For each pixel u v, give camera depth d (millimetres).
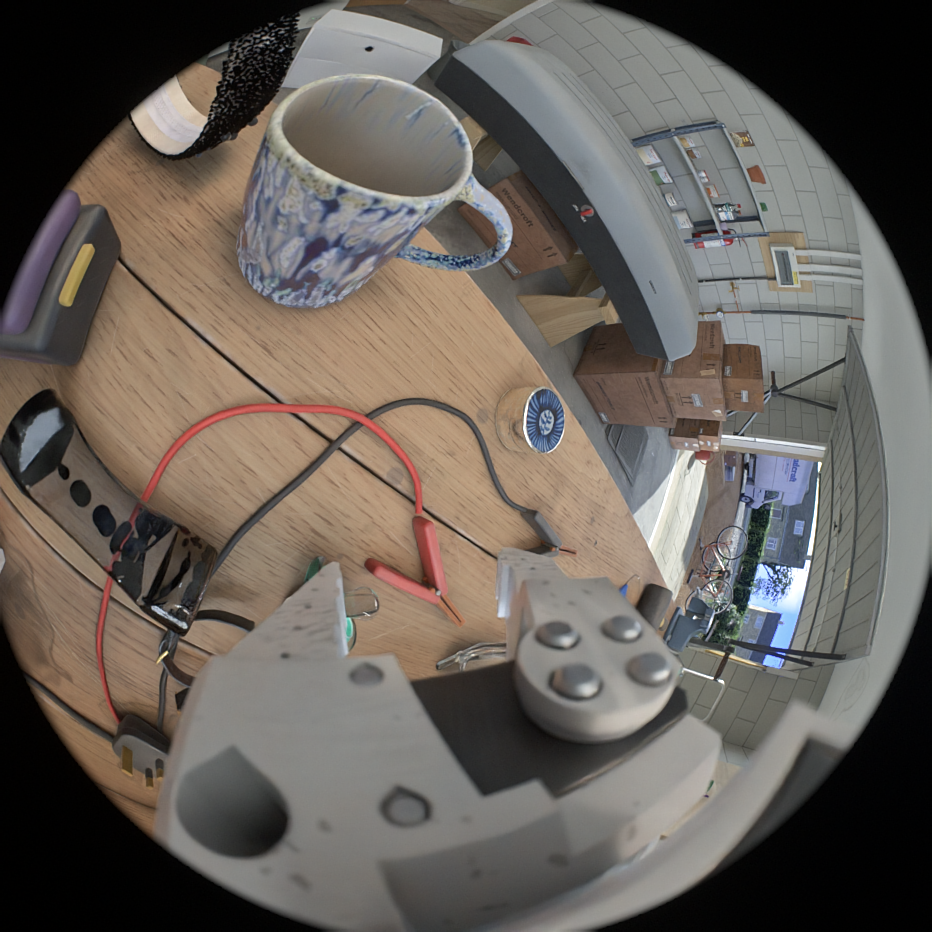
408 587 197
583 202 802
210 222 108
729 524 9219
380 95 67
